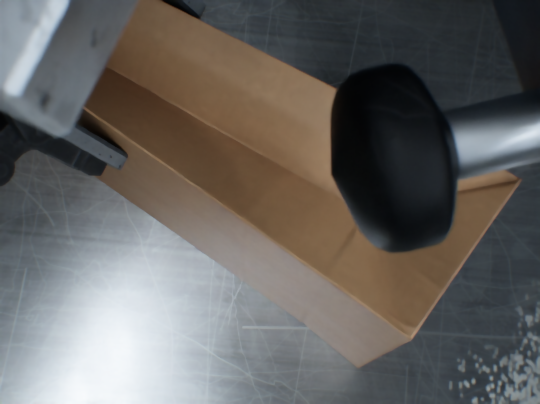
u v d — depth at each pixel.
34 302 0.420
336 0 0.466
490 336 0.424
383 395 0.415
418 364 0.419
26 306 0.419
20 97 0.128
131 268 0.426
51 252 0.426
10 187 0.434
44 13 0.127
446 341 0.422
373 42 0.461
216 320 0.421
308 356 0.418
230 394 0.412
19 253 0.426
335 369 0.417
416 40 0.462
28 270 0.424
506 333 0.424
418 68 0.458
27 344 0.415
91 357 0.414
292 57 0.457
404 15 0.465
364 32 0.462
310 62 0.457
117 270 0.425
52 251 0.426
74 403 0.409
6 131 0.285
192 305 0.422
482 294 0.429
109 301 0.421
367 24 0.463
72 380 0.411
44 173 0.436
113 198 0.434
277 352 0.418
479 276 0.431
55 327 0.417
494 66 0.460
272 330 0.420
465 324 0.425
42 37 0.128
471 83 0.457
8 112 0.146
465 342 0.422
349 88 0.185
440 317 0.425
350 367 0.417
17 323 0.417
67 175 0.436
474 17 0.466
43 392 0.410
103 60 0.149
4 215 0.430
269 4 0.464
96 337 0.417
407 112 0.175
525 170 0.446
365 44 0.460
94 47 0.143
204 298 0.423
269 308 0.423
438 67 0.459
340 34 0.461
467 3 0.468
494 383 0.418
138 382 0.412
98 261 0.426
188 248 0.429
